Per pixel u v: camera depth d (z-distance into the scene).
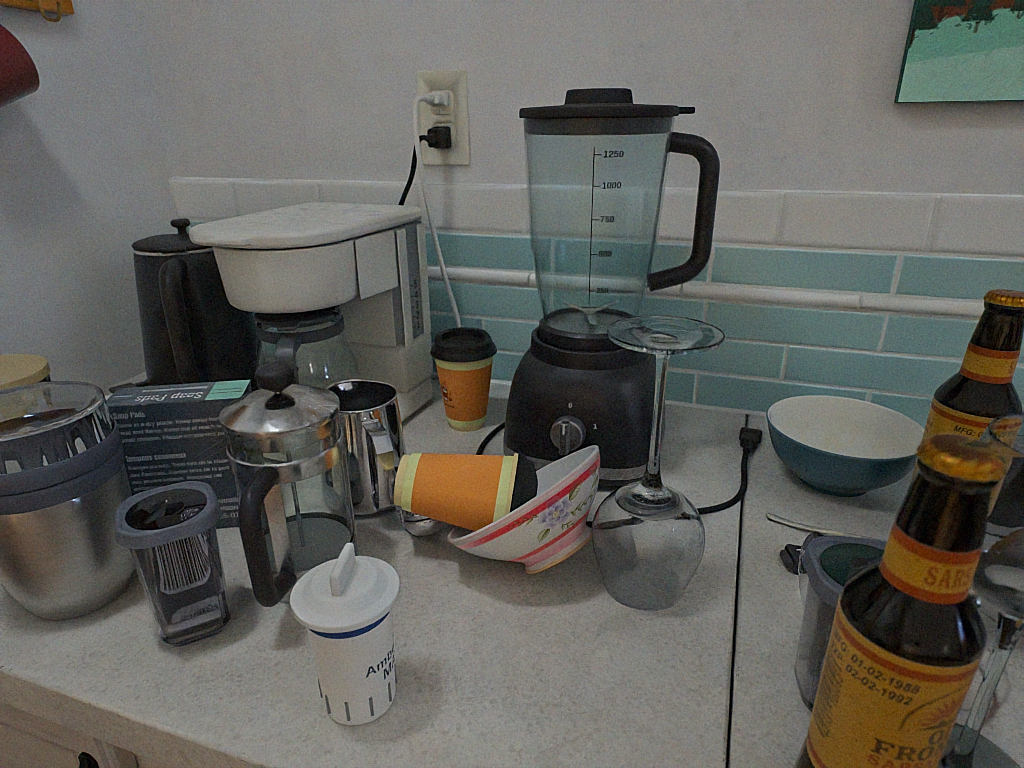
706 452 0.761
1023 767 0.392
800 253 0.765
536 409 0.671
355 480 0.625
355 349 0.841
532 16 0.776
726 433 0.805
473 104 0.838
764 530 0.618
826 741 0.339
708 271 0.809
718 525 0.626
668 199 0.791
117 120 0.941
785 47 0.703
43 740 0.550
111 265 0.960
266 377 0.487
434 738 0.416
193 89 0.967
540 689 0.450
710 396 0.866
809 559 0.408
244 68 0.927
